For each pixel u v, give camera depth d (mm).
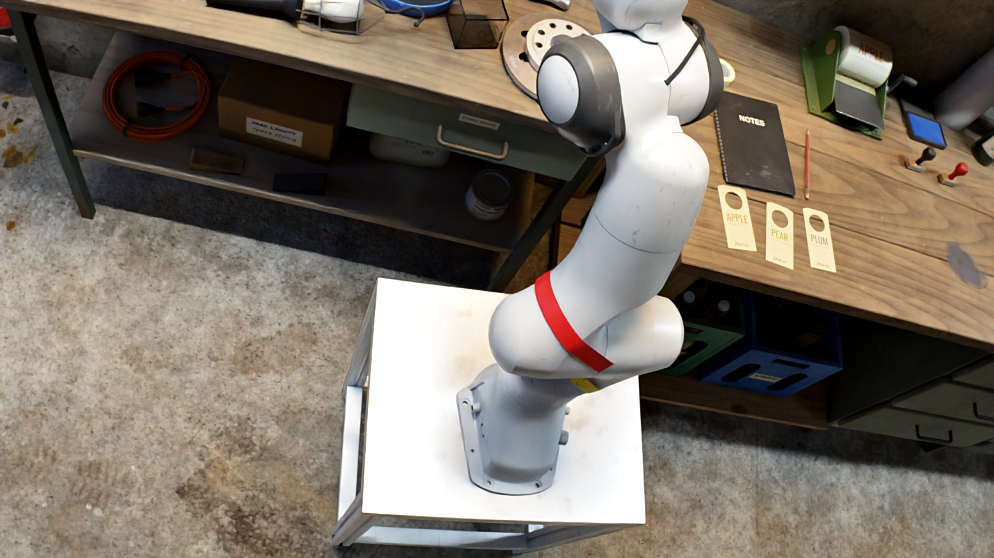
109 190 1854
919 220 1458
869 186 1448
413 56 1237
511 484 1185
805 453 2151
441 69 1242
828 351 2147
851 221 1389
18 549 1452
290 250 1942
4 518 1468
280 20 1190
